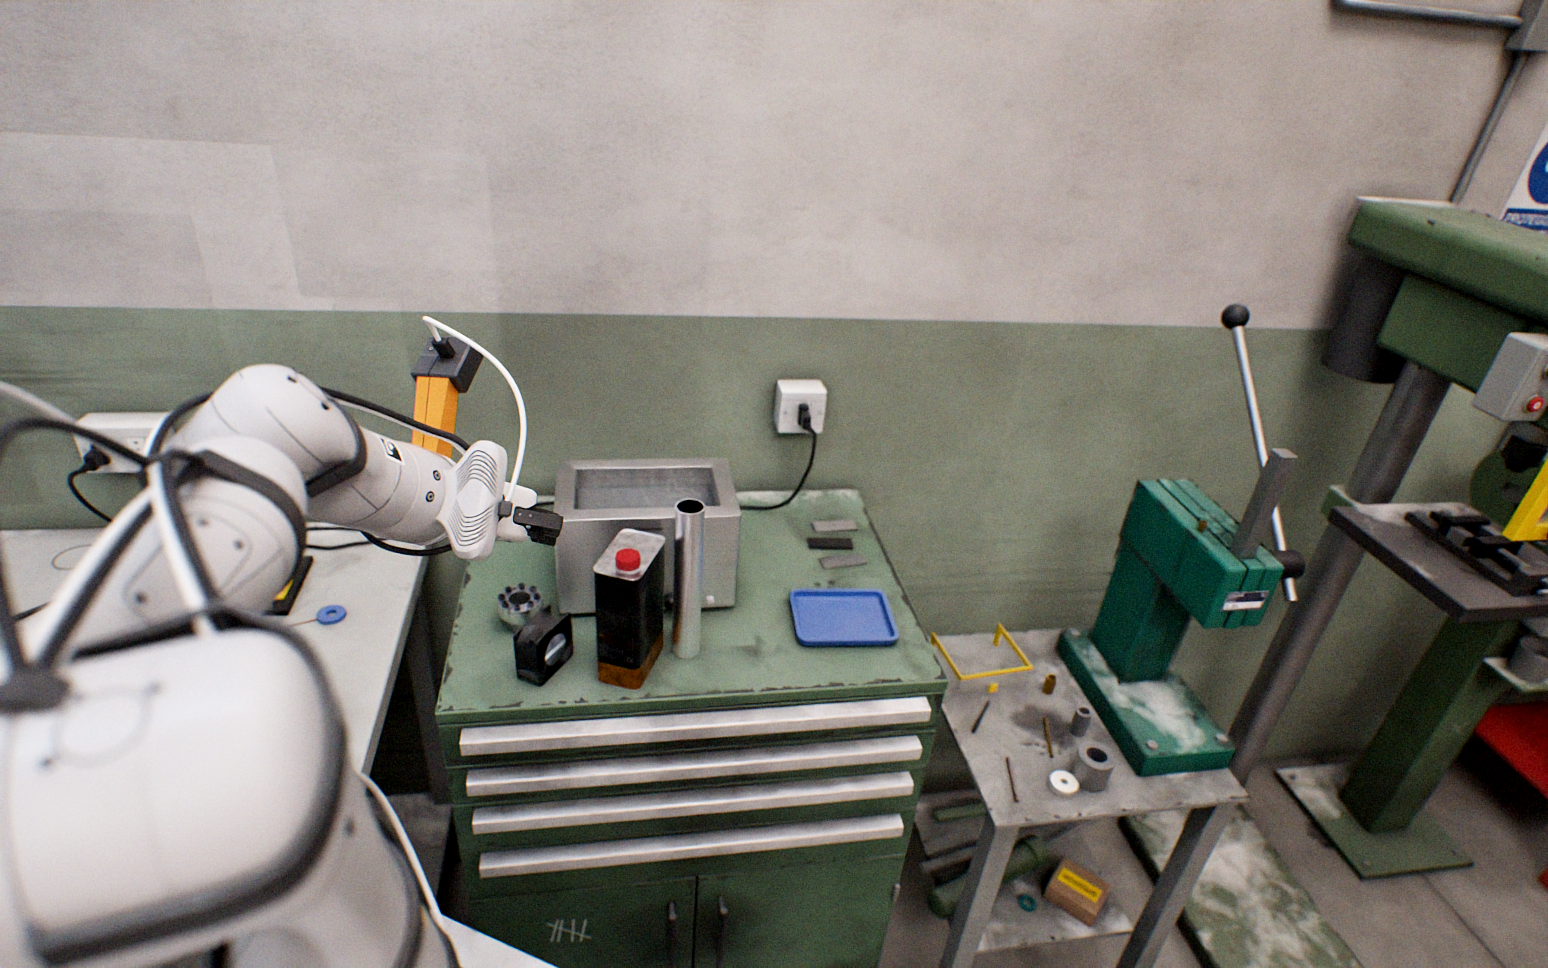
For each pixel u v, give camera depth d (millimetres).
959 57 1372
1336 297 1732
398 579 1466
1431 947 2048
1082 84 1427
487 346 1478
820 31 1317
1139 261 1613
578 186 1371
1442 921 2110
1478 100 1566
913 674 1300
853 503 1704
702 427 1632
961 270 1560
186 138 1241
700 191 1409
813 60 1337
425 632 1682
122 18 1157
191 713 241
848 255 1509
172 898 234
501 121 1303
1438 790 2475
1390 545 1494
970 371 1671
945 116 1415
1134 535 1494
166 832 230
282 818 244
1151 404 1787
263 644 266
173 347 1386
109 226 1281
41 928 223
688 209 1420
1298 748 2514
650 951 1516
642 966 1535
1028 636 1734
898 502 1802
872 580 1493
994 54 1379
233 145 1256
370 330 1429
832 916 1558
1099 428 1795
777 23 1301
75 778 227
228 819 236
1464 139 1601
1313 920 2025
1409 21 1468
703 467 1414
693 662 1282
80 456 1450
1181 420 1822
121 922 225
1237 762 2034
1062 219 1544
